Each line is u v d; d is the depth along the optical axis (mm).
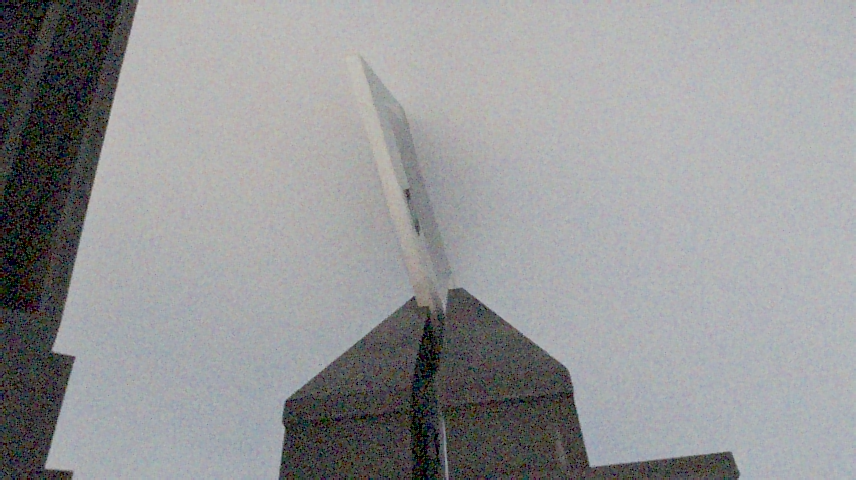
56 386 75
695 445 327
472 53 310
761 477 327
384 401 113
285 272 328
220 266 329
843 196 308
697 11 302
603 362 324
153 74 319
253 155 321
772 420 323
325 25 312
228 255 328
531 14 306
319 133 318
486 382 113
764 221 312
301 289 328
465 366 121
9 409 70
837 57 301
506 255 321
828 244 311
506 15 307
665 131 309
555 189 315
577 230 317
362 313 328
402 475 105
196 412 339
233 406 338
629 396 326
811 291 315
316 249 325
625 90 308
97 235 331
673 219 314
